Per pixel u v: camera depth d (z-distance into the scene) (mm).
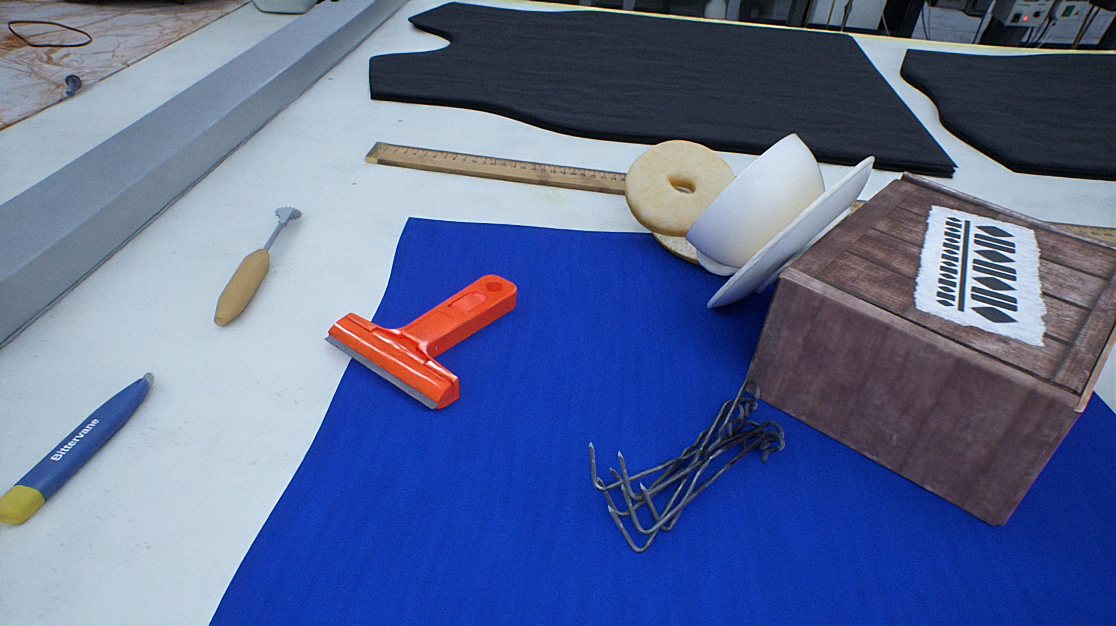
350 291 548
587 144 800
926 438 411
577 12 1202
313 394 457
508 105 851
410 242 609
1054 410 365
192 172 655
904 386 409
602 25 1149
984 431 389
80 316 504
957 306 418
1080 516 419
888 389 416
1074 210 739
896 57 1140
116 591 344
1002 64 1108
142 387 438
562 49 1036
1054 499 427
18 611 335
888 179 773
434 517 387
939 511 414
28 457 404
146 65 899
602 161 767
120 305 516
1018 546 398
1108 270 461
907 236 482
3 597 340
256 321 512
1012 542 400
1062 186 784
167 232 597
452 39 1058
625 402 468
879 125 871
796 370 450
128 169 594
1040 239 490
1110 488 438
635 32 1129
